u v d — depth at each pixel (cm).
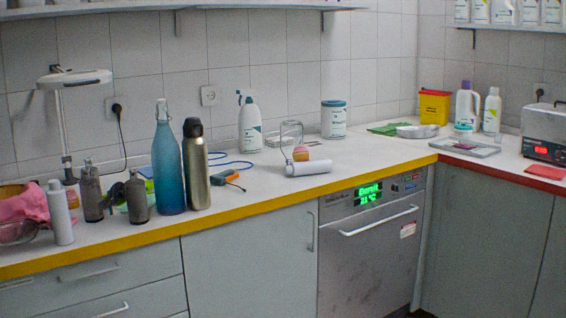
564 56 179.7
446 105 225.3
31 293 100.8
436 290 196.4
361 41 225.5
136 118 167.9
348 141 201.5
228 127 192.5
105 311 114.0
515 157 171.6
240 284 139.0
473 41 219.0
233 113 192.4
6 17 116.0
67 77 99.0
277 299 149.8
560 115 153.1
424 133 203.7
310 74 211.4
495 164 163.0
